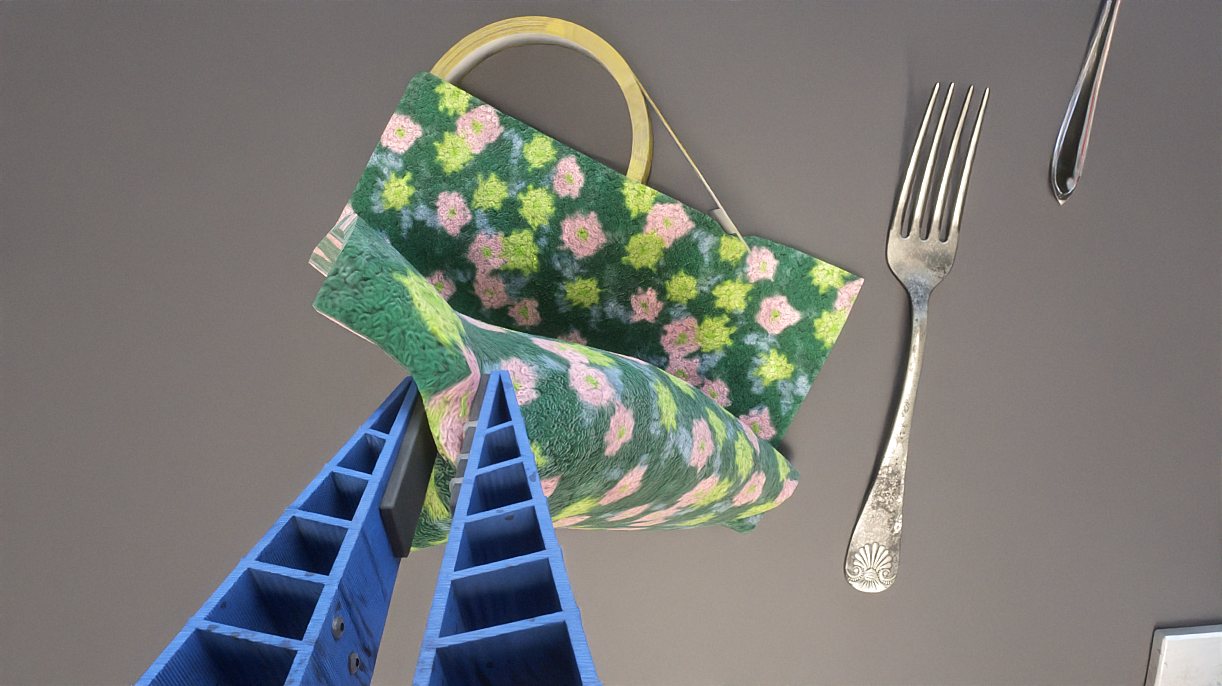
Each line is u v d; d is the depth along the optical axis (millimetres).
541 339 169
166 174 289
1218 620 270
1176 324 257
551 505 160
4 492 321
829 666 289
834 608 286
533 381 143
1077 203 255
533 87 269
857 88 258
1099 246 256
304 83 278
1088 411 265
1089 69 245
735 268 261
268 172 284
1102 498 269
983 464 272
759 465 242
